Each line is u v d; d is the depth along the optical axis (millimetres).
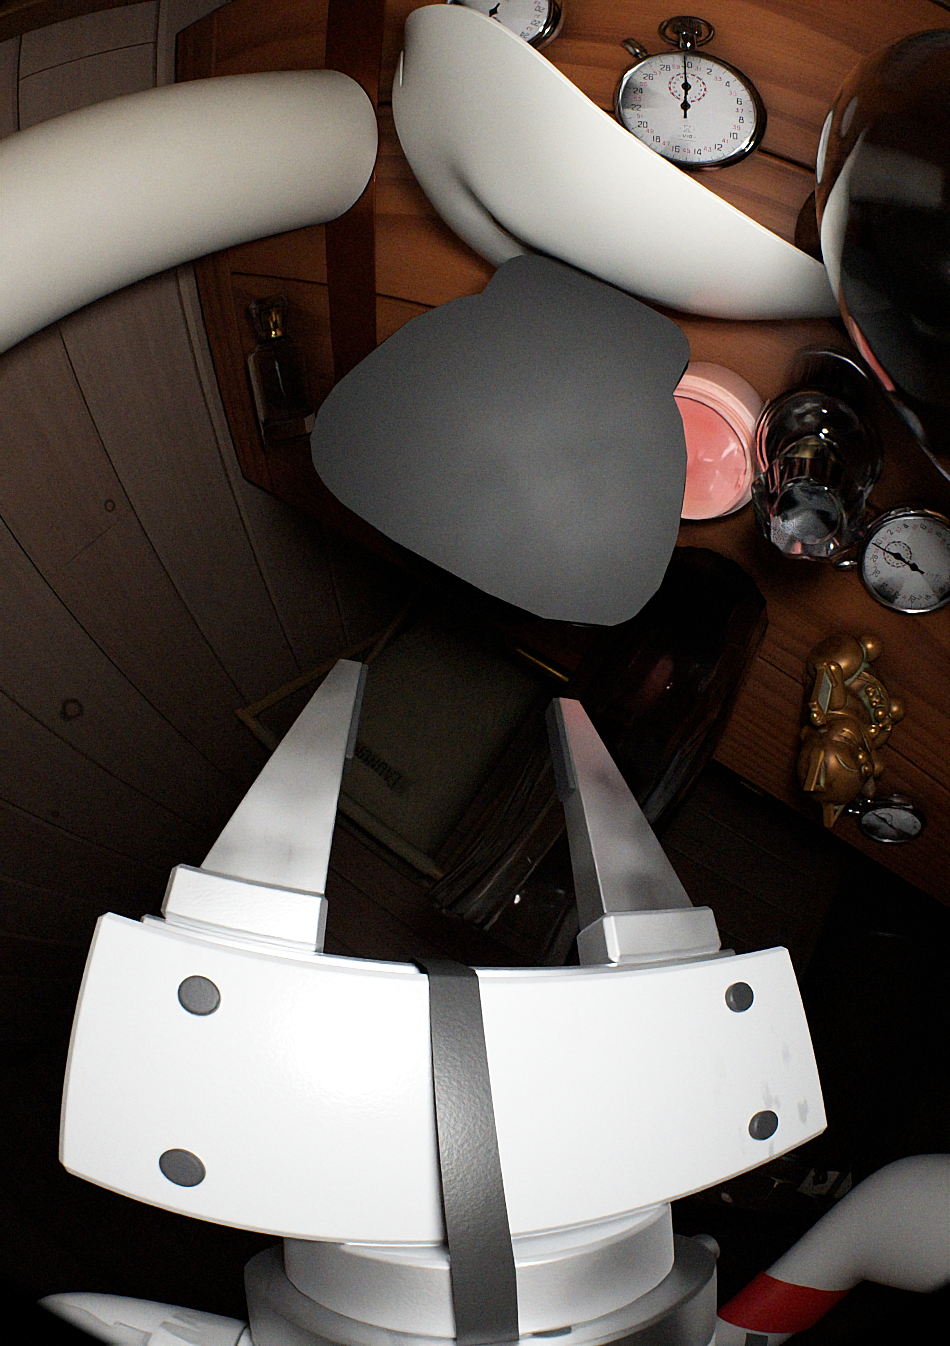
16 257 79
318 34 105
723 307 103
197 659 637
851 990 1110
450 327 127
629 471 133
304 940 73
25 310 102
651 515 135
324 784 102
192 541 527
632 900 98
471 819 1087
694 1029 62
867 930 1244
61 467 331
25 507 315
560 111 57
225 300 301
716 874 1044
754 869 1043
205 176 115
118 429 365
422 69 69
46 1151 381
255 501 583
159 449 419
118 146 79
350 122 139
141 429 387
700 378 150
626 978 69
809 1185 3312
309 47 114
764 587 230
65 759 482
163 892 748
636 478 133
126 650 512
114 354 315
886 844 283
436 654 862
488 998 62
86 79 96
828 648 209
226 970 54
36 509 327
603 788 123
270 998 53
